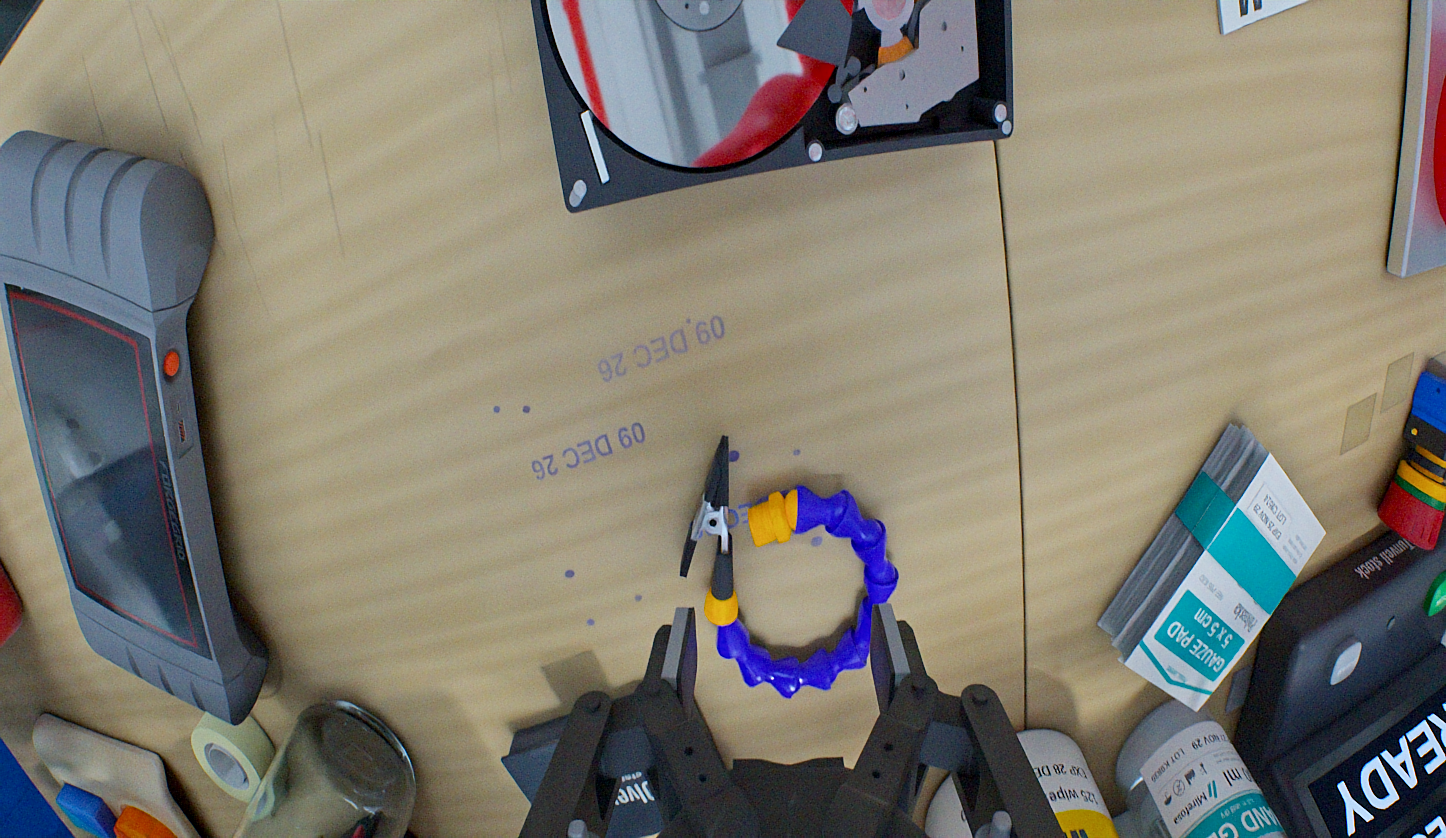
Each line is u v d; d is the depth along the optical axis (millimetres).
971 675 293
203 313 200
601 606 263
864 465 244
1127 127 198
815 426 236
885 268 215
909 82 170
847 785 136
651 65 165
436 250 201
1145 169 204
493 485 238
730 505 247
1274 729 296
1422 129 184
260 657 252
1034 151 201
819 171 201
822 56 165
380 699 281
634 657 274
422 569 251
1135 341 230
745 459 240
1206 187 207
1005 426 241
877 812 126
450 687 278
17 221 140
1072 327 227
